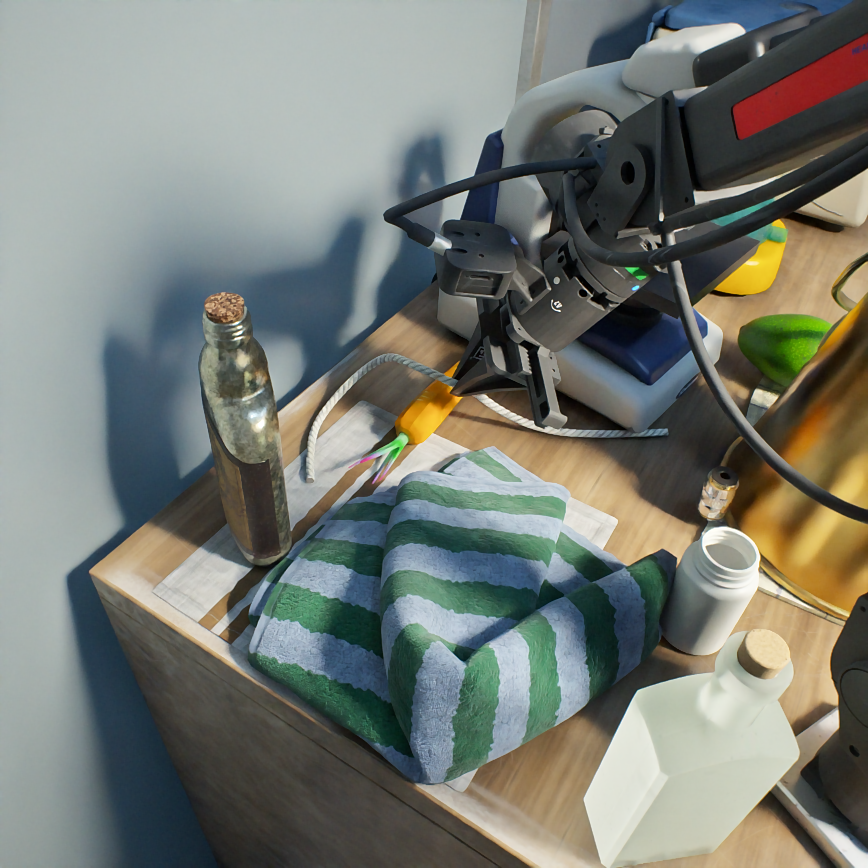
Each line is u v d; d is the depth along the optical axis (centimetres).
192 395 59.4
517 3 79.1
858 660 37.0
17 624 52.9
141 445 56.6
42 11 37.5
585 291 50.6
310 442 62.2
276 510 49.4
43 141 40.3
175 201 49.9
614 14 104.0
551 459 63.3
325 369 75.4
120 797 74.3
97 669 62.9
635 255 35.4
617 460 63.6
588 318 51.7
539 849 41.3
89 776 68.2
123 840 78.3
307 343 70.6
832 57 30.8
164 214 49.6
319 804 55.4
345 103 61.2
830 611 52.4
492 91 82.2
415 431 61.4
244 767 60.8
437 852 47.5
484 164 65.7
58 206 42.7
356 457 62.2
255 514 48.8
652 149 41.1
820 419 50.5
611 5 101.7
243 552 52.7
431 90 71.5
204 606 51.2
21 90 38.2
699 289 57.9
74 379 48.6
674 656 50.4
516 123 62.0
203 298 56.0
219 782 68.6
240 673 48.0
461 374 60.6
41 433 48.1
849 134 31.7
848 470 49.0
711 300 82.3
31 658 55.5
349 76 60.2
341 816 54.2
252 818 69.9
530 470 62.2
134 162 45.9
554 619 44.6
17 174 39.8
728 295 83.3
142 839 81.8
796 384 54.5
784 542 53.7
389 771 44.0
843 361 49.2
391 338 74.4
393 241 76.8
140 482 58.2
